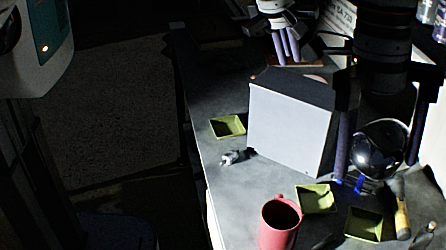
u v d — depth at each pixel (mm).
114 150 2232
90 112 2538
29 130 983
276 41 704
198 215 1859
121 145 2269
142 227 1481
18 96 715
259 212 815
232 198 846
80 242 1363
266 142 926
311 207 818
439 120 832
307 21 1552
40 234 1035
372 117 1098
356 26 374
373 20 345
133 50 3286
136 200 1926
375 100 1129
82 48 3346
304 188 853
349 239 752
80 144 2268
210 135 1022
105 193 1955
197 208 1895
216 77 1263
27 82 672
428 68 362
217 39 1388
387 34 344
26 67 658
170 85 2817
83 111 2547
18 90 692
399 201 781
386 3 326
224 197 849
